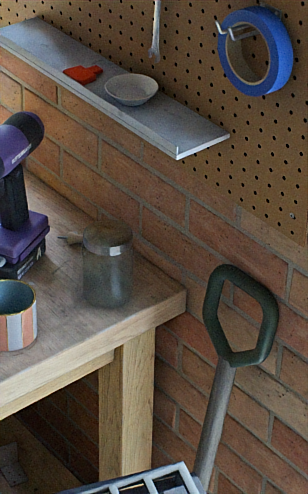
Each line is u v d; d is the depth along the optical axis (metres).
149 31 1.686
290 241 1.651
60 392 2.441
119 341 1.850
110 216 2.021
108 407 2.049
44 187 2.132
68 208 2.079
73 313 1.844
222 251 1.792
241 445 1.956
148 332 1.950
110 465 2.129
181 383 2.035
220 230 1.776
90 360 1.826
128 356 1.946
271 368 1.804
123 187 1.953
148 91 1.695
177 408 2.087
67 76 1.720
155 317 1.882
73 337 1.797
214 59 1.594
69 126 2.010
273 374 1.812
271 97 1.530
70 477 2.405
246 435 1.932
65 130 2.026
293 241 1.646
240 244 1.748
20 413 2.653
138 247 1.981
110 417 2.057
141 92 1.698
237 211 1.729
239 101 1.585
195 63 1.630
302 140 1.514
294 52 1.464
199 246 1.839
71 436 2.478
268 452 1.899
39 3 1.891
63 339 1.793
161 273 1.933
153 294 1.887
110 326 1.821
